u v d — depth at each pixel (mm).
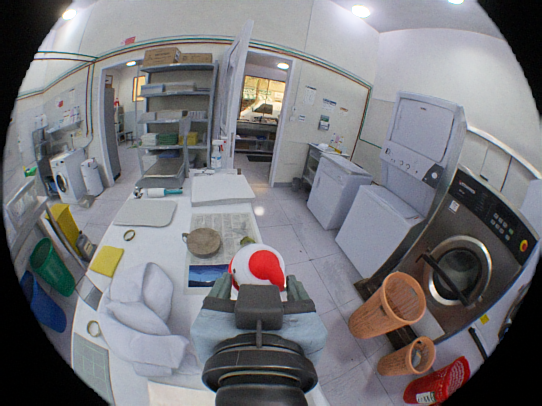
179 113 1529
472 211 434
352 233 1572
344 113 2572
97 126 1305
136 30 846
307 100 2281
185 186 905
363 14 1351
